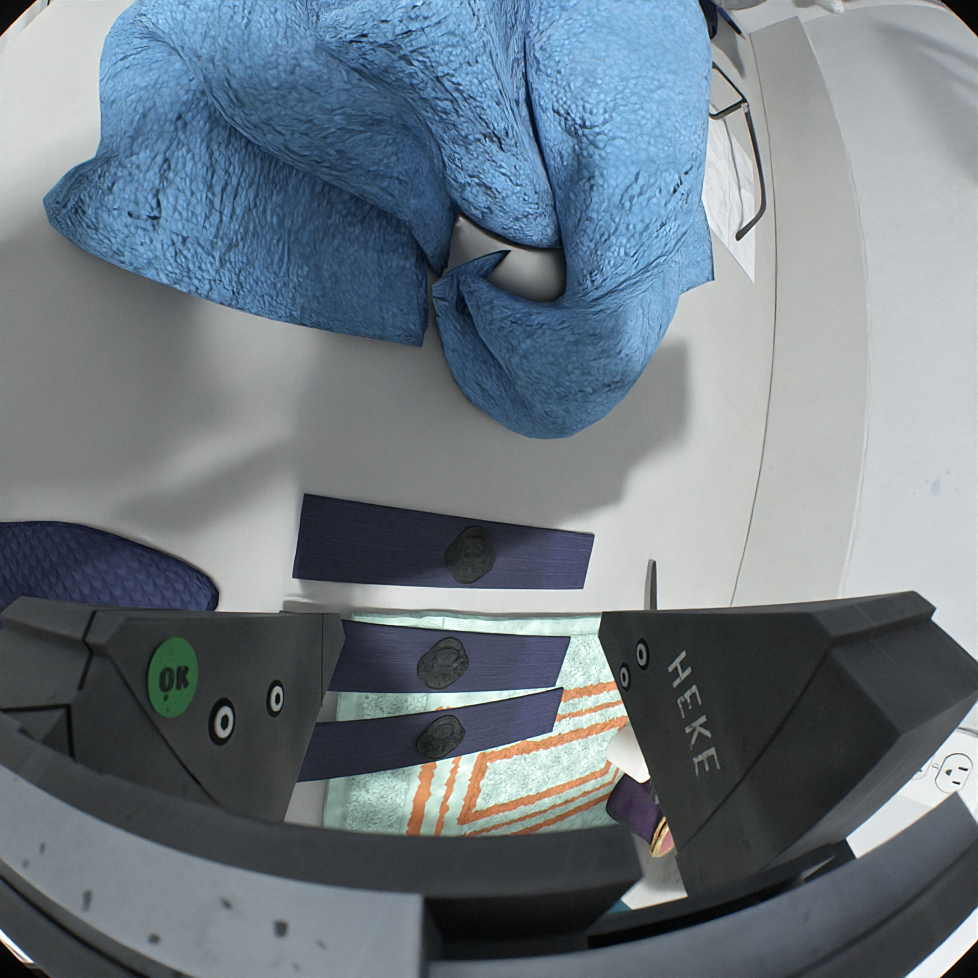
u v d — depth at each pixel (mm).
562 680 220
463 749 185
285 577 137
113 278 92
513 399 151
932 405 234
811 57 283
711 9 214
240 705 61
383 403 151
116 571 101
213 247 85
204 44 50
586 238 117
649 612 93
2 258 66
